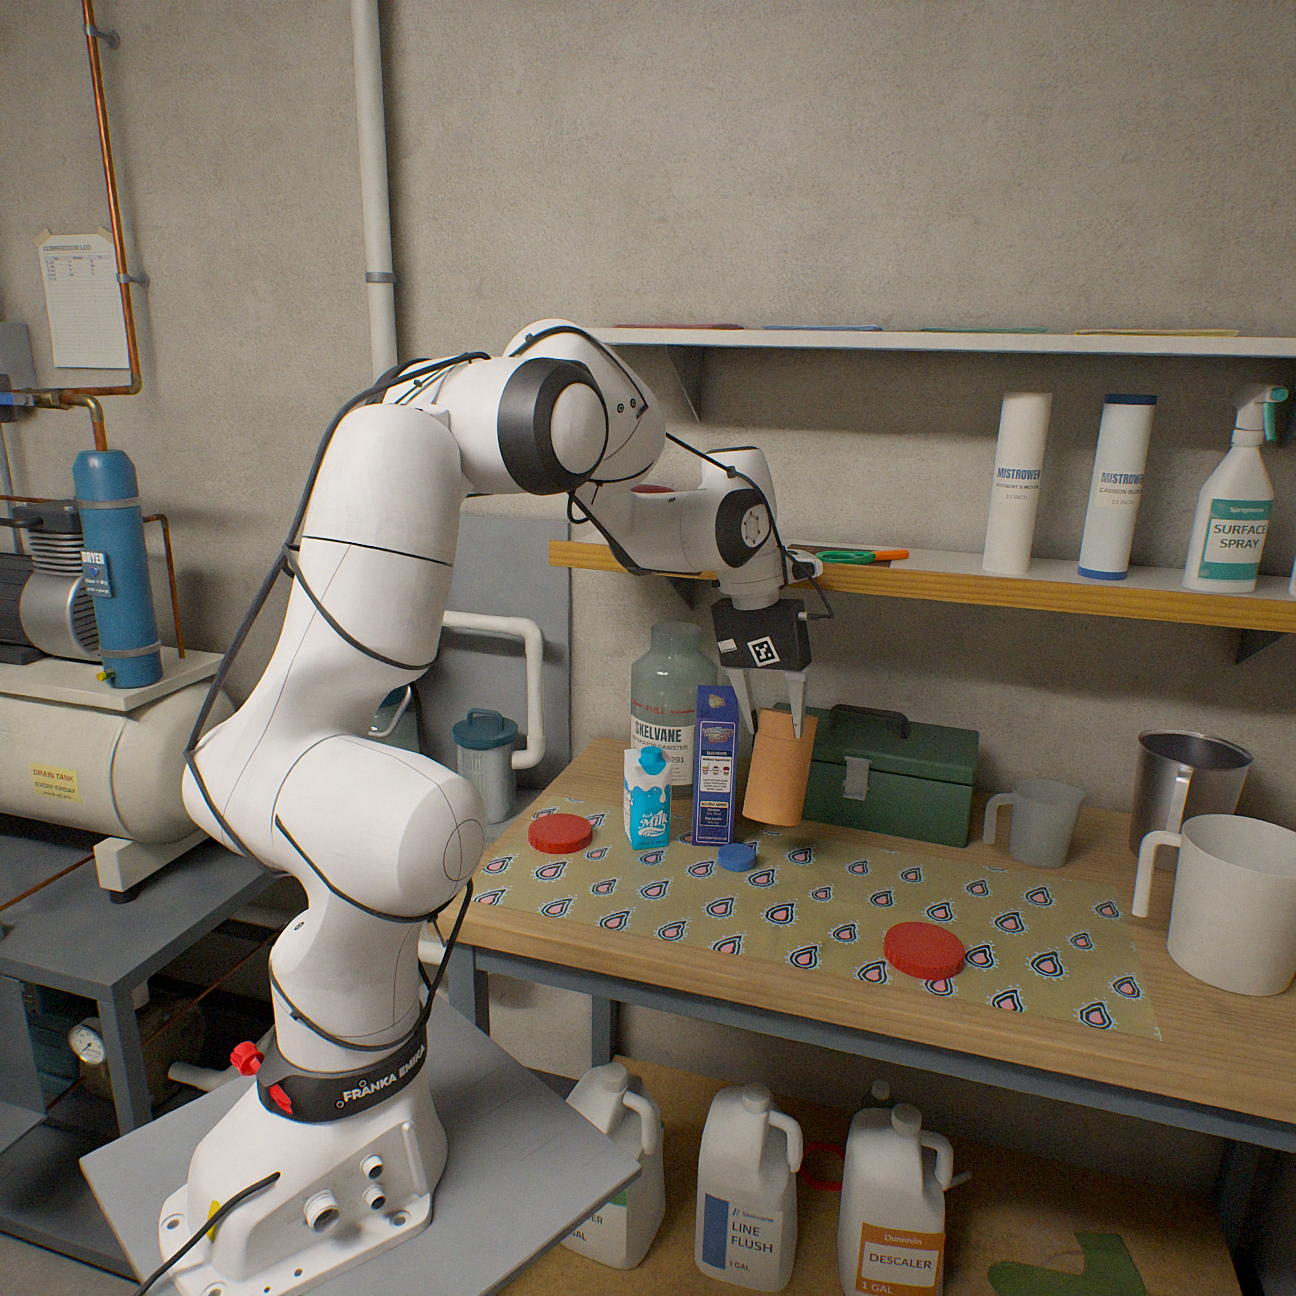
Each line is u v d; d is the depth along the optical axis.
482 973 1.259
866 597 1.548
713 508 1.059
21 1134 1.523
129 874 1.626
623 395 0.842
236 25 1.603
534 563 1.698
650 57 1.423
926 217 1.371
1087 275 1.331
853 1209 1.388
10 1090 1.573
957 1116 1.762
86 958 1.490
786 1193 1.408
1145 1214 1.588
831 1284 1.456
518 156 1.522
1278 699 1.406
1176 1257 1.513
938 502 1.474
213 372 1.805
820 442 1.503
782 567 1.167
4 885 1.684
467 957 1.229
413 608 0.673
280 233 1.684
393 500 0.659
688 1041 1.900
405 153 1.576
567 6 1.439
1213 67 1.225
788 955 1.130
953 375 1.418
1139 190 1.286
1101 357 1.353
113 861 1.601
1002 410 1.303
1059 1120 1.702
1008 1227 1.558
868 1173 1.364
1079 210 1.313
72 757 1.546
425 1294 0.692
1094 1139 1.691
